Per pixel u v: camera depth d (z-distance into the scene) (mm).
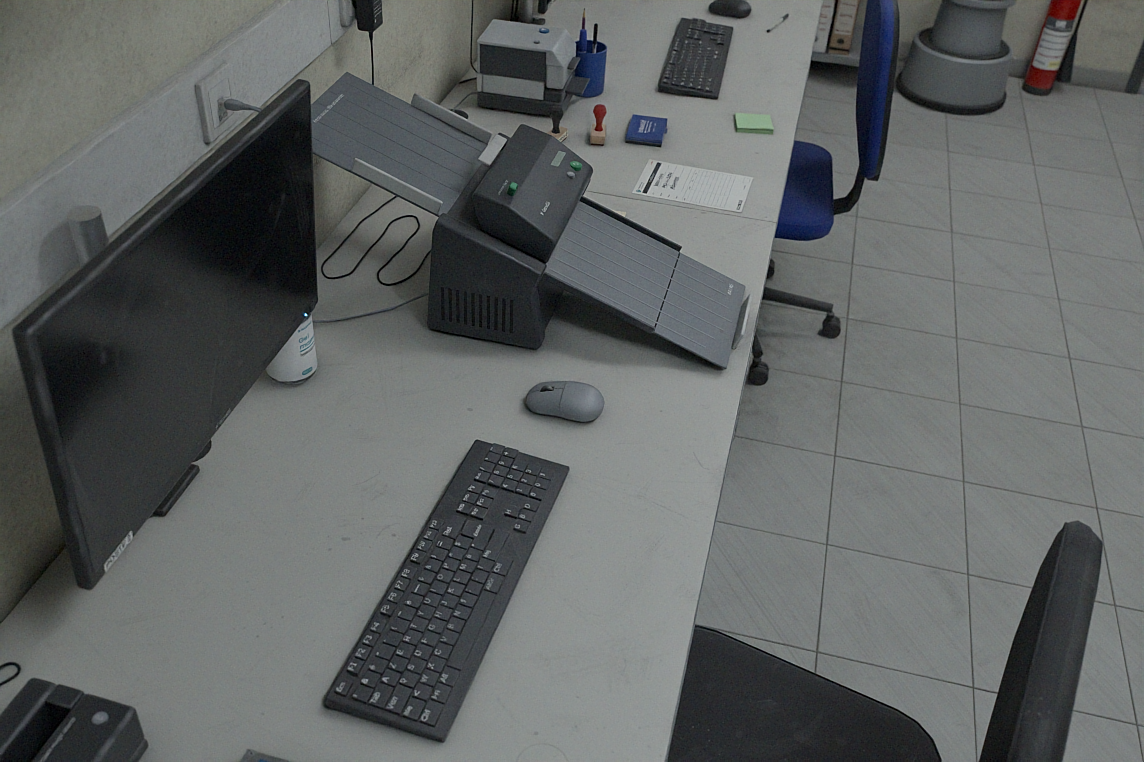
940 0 4466
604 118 2325
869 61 2410
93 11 1191
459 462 1464
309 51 1669
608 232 1766
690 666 1559
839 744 1468
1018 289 3268
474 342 1677
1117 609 2300
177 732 1125
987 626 2246
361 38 1900
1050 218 3624
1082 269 3378
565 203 1647
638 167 2158
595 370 1638
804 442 2669
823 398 2809
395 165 1637
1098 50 4434
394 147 1668
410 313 1728
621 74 2514
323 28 1701
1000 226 3564
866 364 2933
